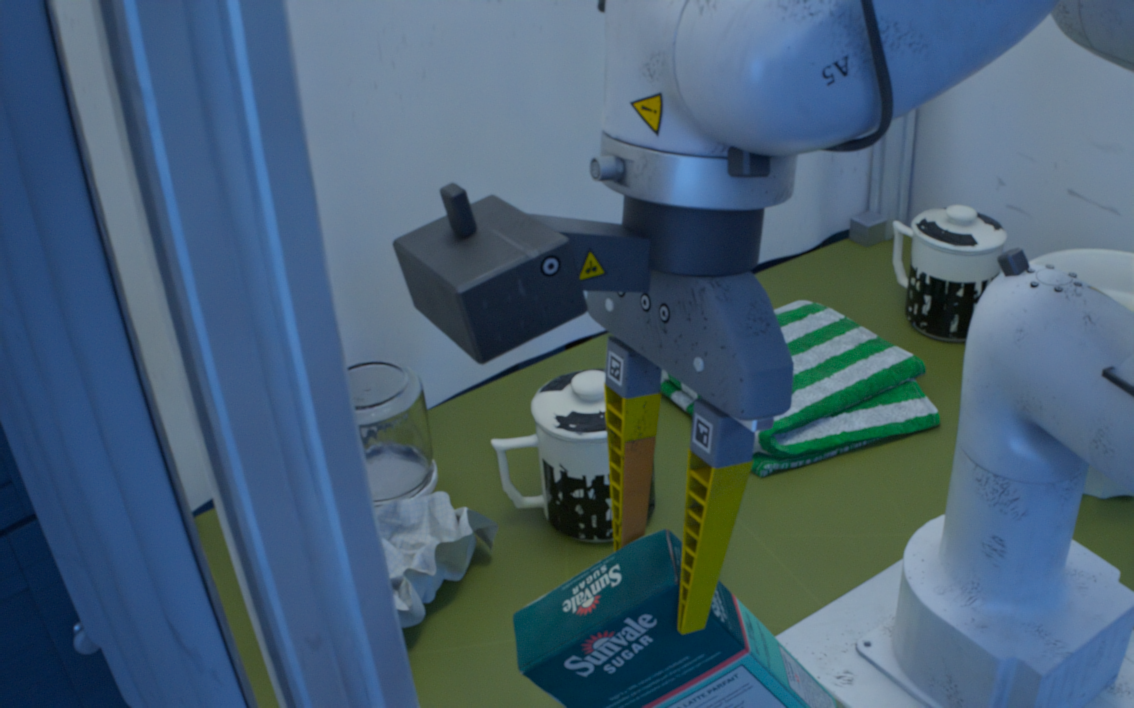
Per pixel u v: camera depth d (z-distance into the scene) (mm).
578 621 572
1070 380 609
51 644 1242
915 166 1275
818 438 1000
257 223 228
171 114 197
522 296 428
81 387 335
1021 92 1118
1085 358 604
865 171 1283
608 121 453
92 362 274
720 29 382
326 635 289
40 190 244
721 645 589
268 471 253
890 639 835
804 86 386
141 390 237
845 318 1114
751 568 911
